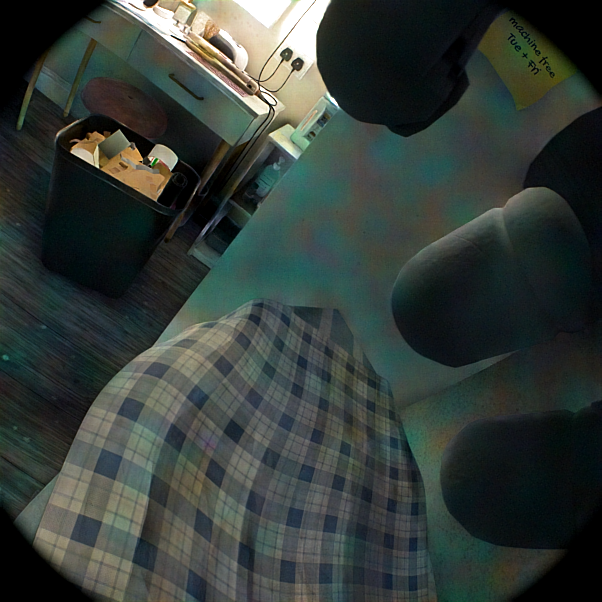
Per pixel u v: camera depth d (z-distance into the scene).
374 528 0.224
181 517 0.150
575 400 0.313
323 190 0.329
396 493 0.260
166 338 0.510
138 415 0.165
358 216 0.340
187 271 1.458
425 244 0.346
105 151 0.826
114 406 0.161
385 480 0.262
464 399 0.438
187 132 1.526
